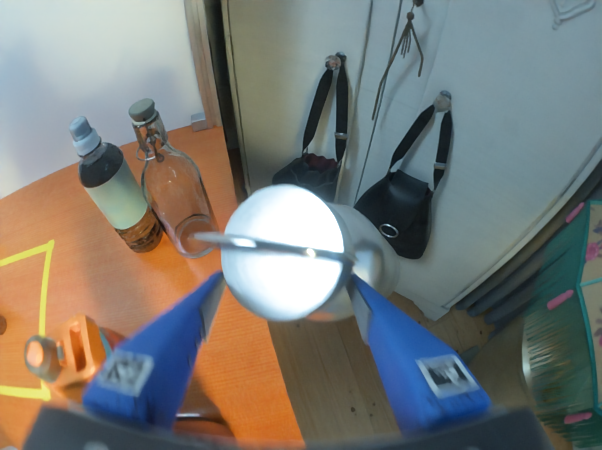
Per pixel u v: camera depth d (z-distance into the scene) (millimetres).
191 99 508
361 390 964
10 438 187
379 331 90
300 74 601
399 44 406
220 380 311
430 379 59
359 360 1027
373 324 97
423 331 81
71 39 297
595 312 249
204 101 492
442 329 1086
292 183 775
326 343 1063
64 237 406
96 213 435
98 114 446
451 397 52
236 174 1502
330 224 114
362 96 582
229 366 322
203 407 291
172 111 514
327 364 1019
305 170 727
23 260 374
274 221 123
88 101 413
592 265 282
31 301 335
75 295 352
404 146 566
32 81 310
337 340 1070
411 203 603
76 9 257
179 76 457
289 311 114
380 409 921
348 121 637
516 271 901
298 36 523
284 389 310
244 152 973
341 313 160
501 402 558
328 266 111
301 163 732
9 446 174
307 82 610
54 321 325
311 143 756
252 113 782
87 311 342
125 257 393
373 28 444
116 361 59
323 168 774
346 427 886
